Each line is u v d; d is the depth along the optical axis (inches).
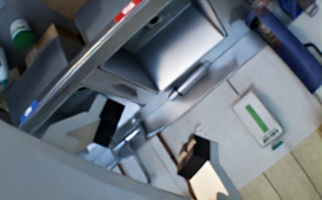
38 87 35.17
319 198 34.64
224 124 44.35
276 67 42.27
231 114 44.18
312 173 36.23
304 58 34.65
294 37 36.44
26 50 56.66
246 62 44.90
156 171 47.92
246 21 40.93
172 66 44.94
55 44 35.37
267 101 41.91
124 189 3.25
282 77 41.51
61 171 3.06
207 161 4.80
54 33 53.95
